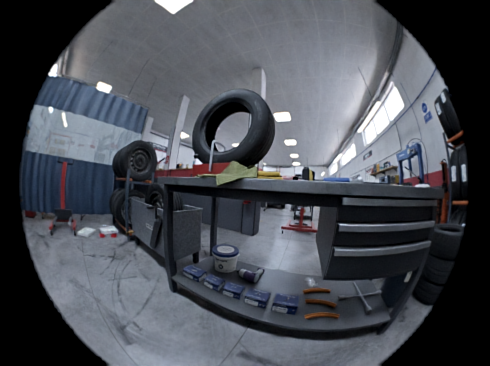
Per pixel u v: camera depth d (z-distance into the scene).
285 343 0.379
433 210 0.168
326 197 0.432
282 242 2.164
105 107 1.469
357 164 4.765
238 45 2.007
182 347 0.299
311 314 0.459
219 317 0.601
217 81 3.304
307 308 0.524
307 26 1.204
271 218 4.401
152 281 0.800
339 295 0.566
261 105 0.754
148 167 1.798
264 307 0.566
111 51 1.061
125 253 1.053
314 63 2.184
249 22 1.359
